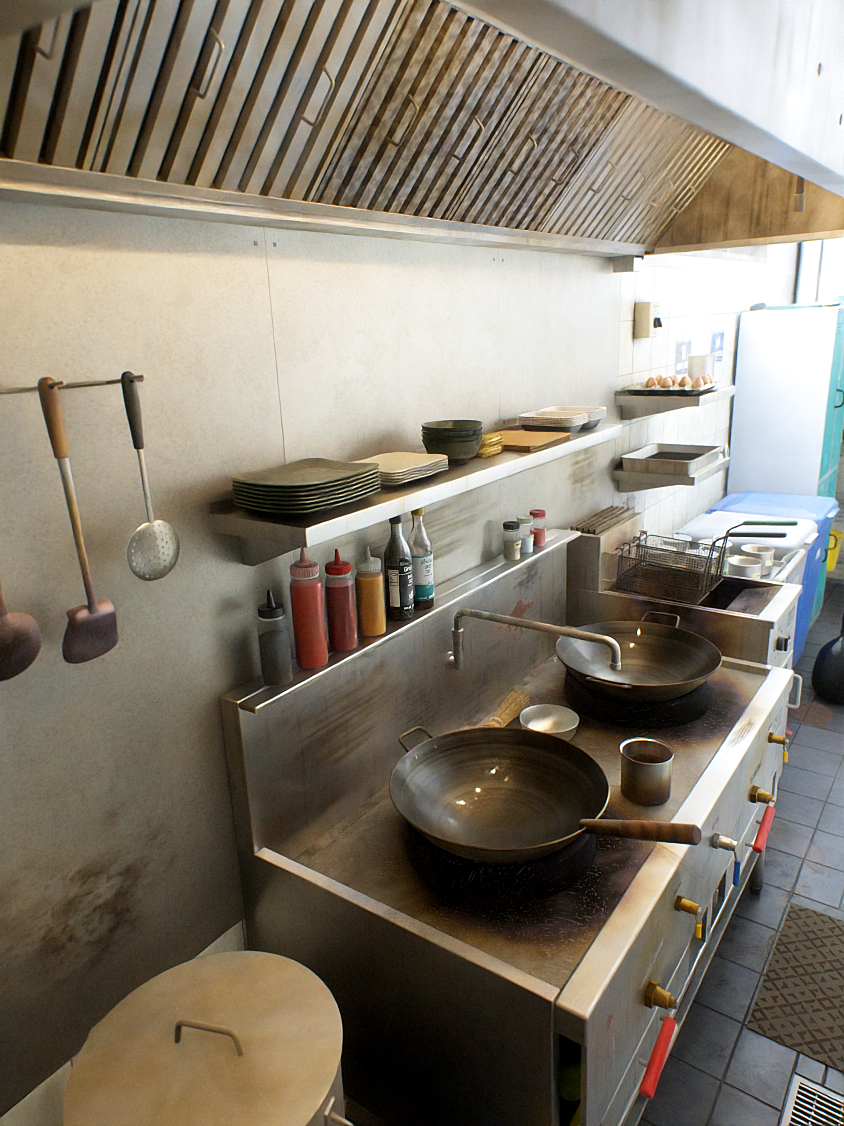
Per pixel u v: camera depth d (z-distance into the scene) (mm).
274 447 1656
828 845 2866
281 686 1650
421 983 1482
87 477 1323
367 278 1823
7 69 962
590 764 1779
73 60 1010
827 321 4031
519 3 498
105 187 1163
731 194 2696
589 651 2496
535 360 2524
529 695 2392
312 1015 1326
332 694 1828
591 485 3015
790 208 2610
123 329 1341
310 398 1723
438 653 2178
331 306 1739
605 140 2043
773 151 1022
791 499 4087
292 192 1430
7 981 1334
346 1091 1841
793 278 5175
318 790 1834
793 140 1000
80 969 1445
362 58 1304
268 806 1704
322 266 1701
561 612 2808
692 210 2776
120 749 1448
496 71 1565
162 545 1369
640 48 606
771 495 4190
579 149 2003
